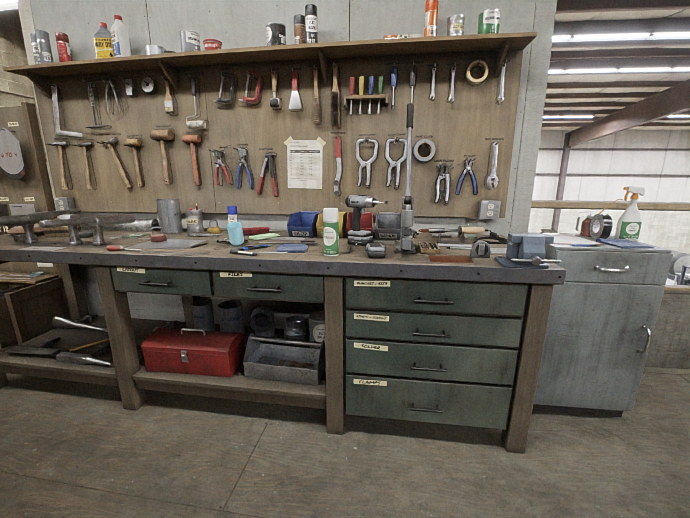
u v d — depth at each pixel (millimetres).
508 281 1230
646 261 1430
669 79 9336
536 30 1660
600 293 1493
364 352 1455
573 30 5186
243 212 2099
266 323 2198
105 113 2068
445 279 1269
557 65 7820
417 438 1554
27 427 1600
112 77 2004
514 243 1233
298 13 1800
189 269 1479
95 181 2197
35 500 1230
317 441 1538
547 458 1433
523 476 1347
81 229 2100
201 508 1216
